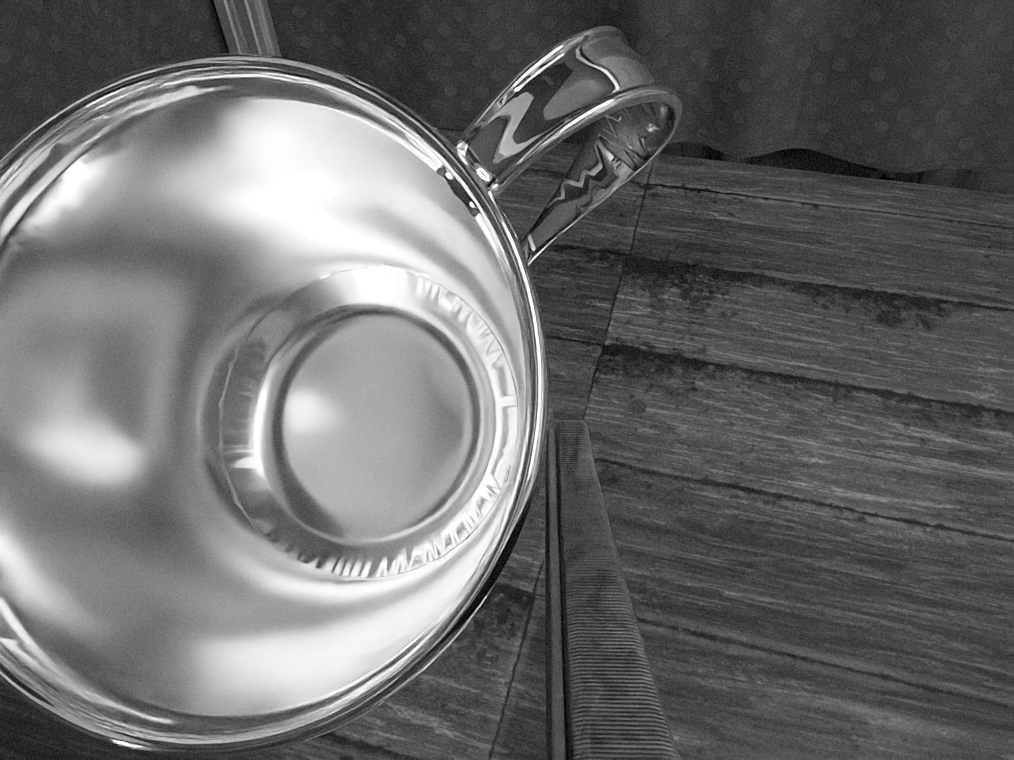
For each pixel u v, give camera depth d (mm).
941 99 593
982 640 393
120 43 588
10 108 500
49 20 512
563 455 91
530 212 628
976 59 572
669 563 428
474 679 392
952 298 546
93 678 93
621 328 542
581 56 88
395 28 661
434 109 699
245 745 83
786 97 630
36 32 504
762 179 642
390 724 380
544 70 87
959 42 561
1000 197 614
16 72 496
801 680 384
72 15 531
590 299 561
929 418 481
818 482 456
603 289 567
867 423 481
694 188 638
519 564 431
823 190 629
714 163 659
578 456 91
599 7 618
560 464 90
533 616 412
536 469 82
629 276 575
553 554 78
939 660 387
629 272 578
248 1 639
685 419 489
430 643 81
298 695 94
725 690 383
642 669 63
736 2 584
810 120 648
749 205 621
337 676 100
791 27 586
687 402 498
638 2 592
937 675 383
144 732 86
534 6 636
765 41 591
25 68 501
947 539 429
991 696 375
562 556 77
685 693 383
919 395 493
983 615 401
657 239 600
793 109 641
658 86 90
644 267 580
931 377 502
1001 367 505
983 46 566
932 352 515
